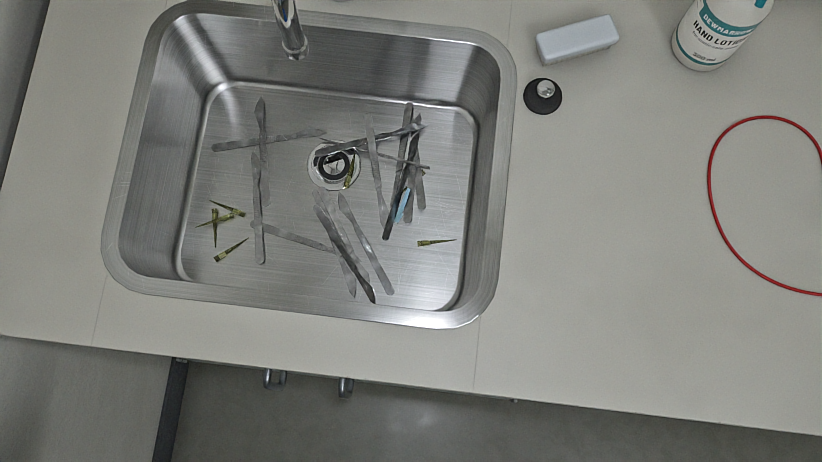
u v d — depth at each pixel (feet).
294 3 1.932
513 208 2.642
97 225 2.621
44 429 3.404
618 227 2.627
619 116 2.725
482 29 2.804
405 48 2.875
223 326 2.541
